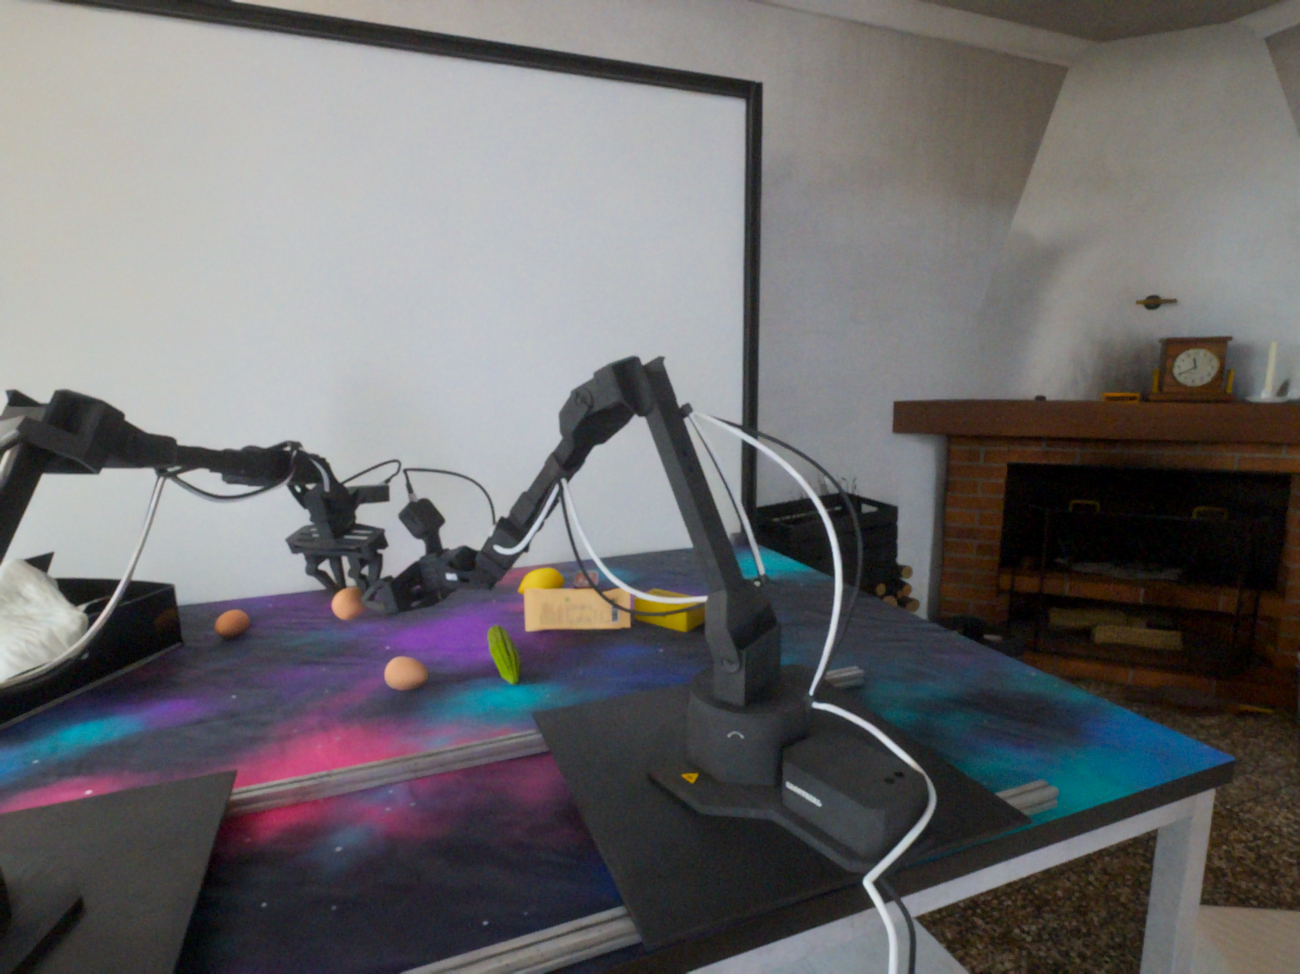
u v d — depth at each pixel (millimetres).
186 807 683
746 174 1624
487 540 889
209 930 567
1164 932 840
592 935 533
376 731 874
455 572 921
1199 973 1283
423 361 1441
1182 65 2869
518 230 1469
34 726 896
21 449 563
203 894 606
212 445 1328
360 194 1352
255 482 848
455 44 1351
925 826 601
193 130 1242
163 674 1045
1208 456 2680
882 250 2823
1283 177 2701
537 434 1551
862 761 652
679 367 1650
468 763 791
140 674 1045
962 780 714
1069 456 2860
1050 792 704
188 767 800
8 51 1137
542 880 618
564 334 1539
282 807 725
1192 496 3069
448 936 559
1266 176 2721
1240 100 2781
